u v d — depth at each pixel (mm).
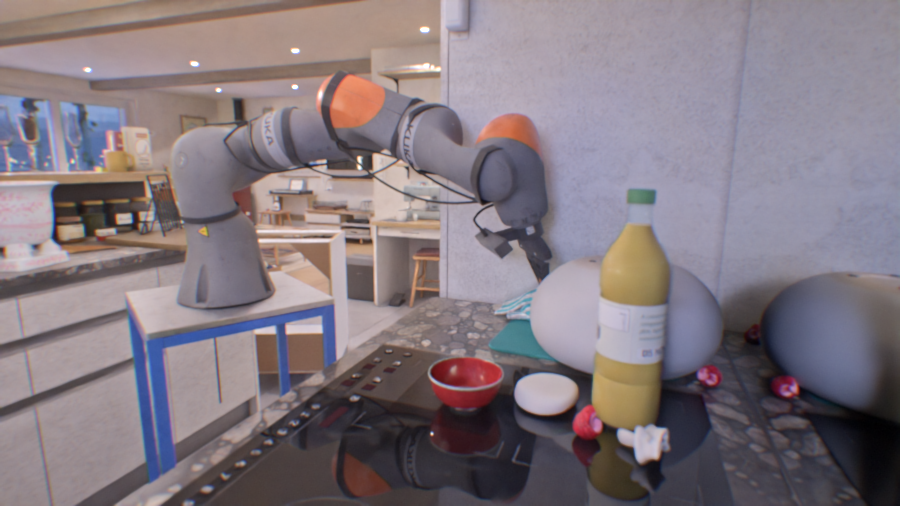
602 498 457
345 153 1075
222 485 471
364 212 6932
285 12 3332
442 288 1145
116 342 1616
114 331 1607
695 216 922
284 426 577
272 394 2516
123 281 1624
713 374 680
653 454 492
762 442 556
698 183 911
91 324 1580
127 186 2237
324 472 492
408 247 4589
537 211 889
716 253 920
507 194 843
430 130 908
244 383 2186
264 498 453
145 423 1361
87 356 1531
